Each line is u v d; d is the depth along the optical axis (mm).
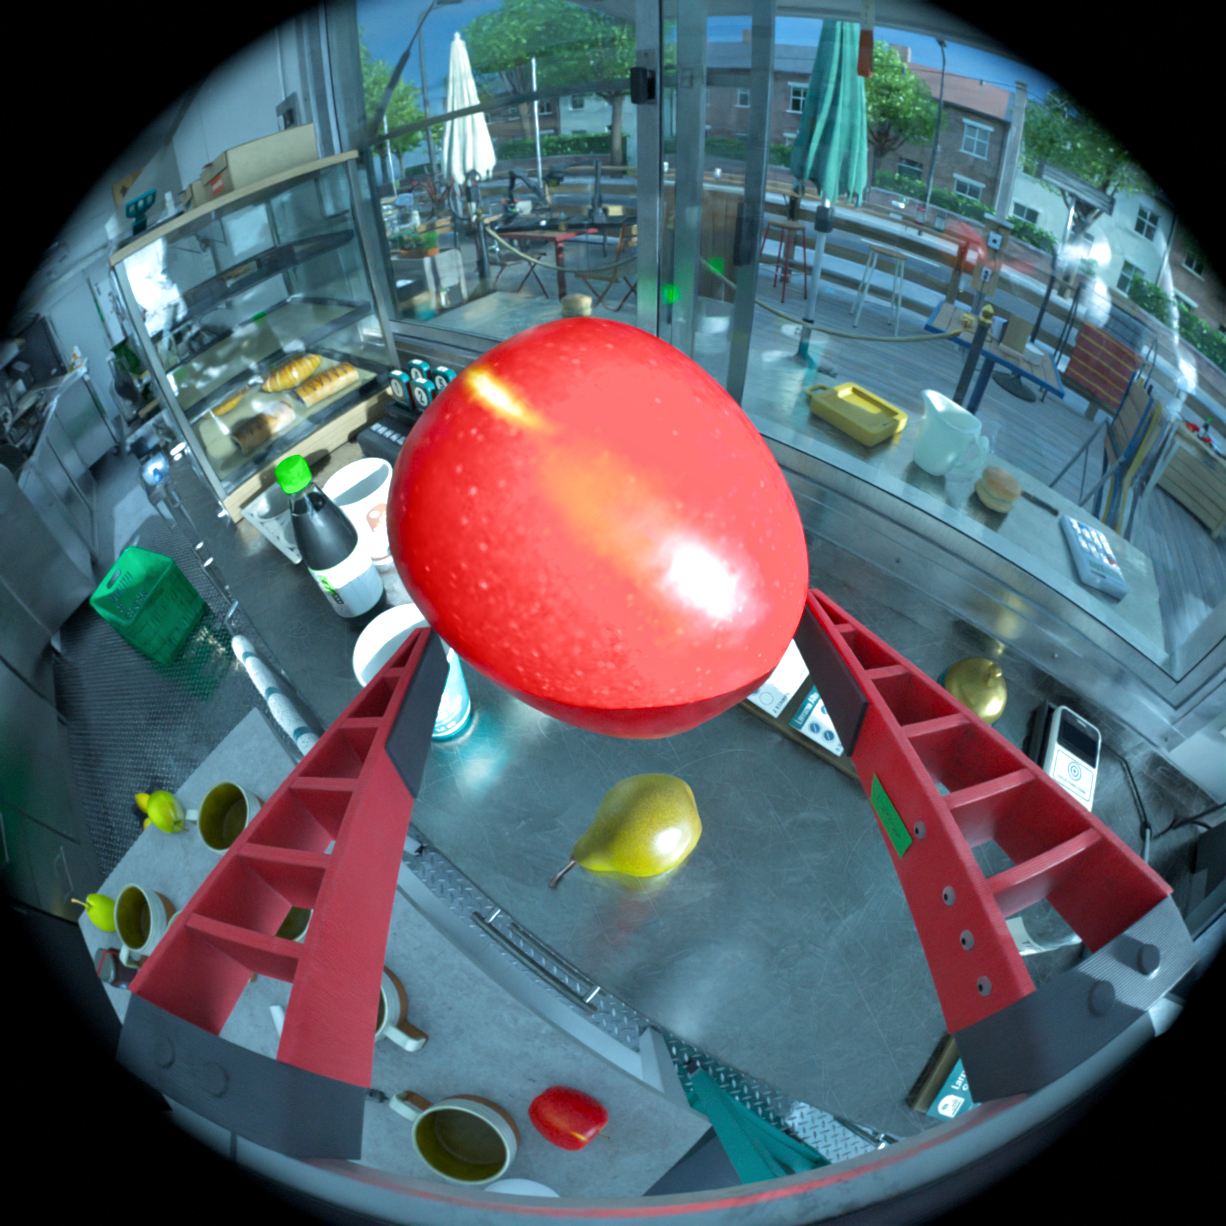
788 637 83
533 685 80
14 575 1208
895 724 69
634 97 294
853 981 311
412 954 466
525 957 426
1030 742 427
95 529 2172
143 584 1720
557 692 79
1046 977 272
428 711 94
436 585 75
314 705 472
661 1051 699
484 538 67
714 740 453
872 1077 253
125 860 467
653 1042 750
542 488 65
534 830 404
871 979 310
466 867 381
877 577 528
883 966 315
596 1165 311
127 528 2169
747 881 373
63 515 1650
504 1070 387
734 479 72
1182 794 336
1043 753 397
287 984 416
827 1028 288
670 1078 518
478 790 425
